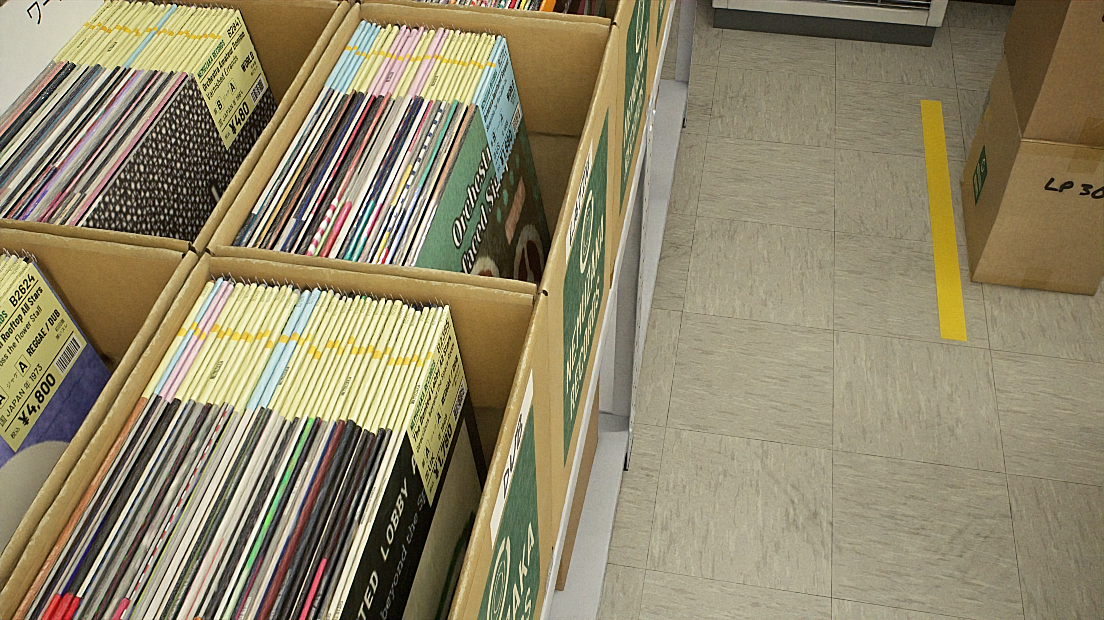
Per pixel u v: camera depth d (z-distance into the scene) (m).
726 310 2.240
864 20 2.883
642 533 1.868
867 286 2.287
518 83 1.030
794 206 2.469
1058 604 1.770
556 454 0.901
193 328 0.729
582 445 1.088
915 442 2.001
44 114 0.905
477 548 0.601
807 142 2.635
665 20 1.572
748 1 2.902
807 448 1.993
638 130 1.332
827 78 2.826
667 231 2.412
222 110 0.995
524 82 1.028
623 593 1.788
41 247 0.785
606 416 1.907
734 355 2.154
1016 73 2.130
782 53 2.909
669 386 2.098
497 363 0.785
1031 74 2.027
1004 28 2.990
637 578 1.808
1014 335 2.187
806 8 2.887
